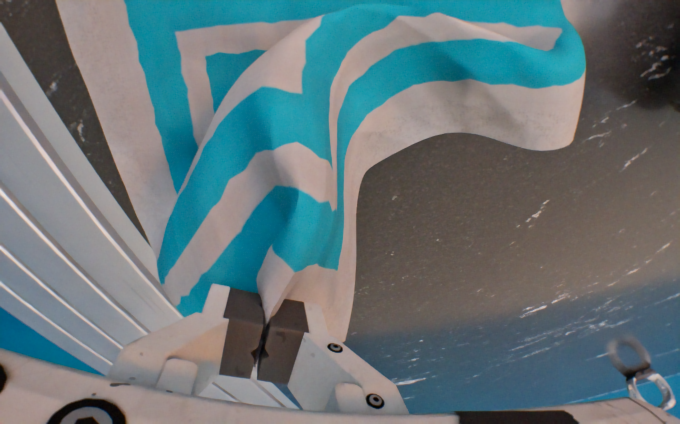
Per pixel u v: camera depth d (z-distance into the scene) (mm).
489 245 180
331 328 109
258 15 99
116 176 143
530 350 300
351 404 50
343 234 110
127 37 100
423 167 143
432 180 148
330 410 52
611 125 126
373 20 86
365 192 153
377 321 236
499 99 98
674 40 97
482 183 149
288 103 72
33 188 150
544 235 176
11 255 194
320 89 83
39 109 119
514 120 102
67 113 119
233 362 70
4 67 105
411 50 94
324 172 76
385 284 203
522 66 83
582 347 312
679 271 215
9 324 388
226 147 79
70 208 160
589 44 102
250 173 80
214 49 106
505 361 316
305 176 70
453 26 81
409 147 136
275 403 405
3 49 100
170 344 51
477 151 137
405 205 158
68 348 307
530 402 477
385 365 300
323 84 85
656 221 171
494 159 140
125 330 262
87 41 98
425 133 130
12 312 255
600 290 225
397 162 141
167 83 113
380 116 118
